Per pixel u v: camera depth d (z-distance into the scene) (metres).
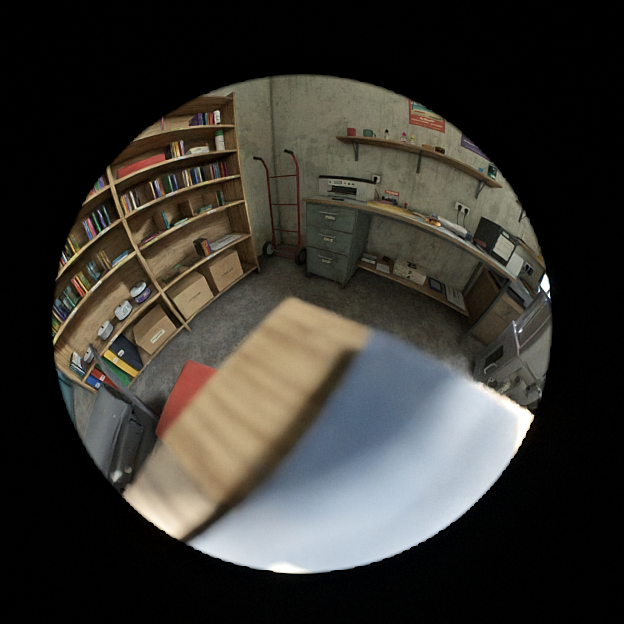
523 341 0.335
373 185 0.900
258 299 1.321
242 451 0.085
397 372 0.103
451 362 0.865
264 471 0.076
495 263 0.450
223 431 0.094
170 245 0.889
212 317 1.205
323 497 0.055
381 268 1.274
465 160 0.353
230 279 1.304
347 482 0.060
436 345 0.971
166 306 1.068
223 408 0.105
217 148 0.594
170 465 0.067
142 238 0.662
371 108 0.418
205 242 0.948
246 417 0.102
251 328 1.123
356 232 0.991
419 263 1.279
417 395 0.090
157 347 0.887
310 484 0.061
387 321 1.137
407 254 1.301
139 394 0.734
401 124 0.435
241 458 0.082
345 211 0.878
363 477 0.061
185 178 0.561
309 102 0.528
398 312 1.196
